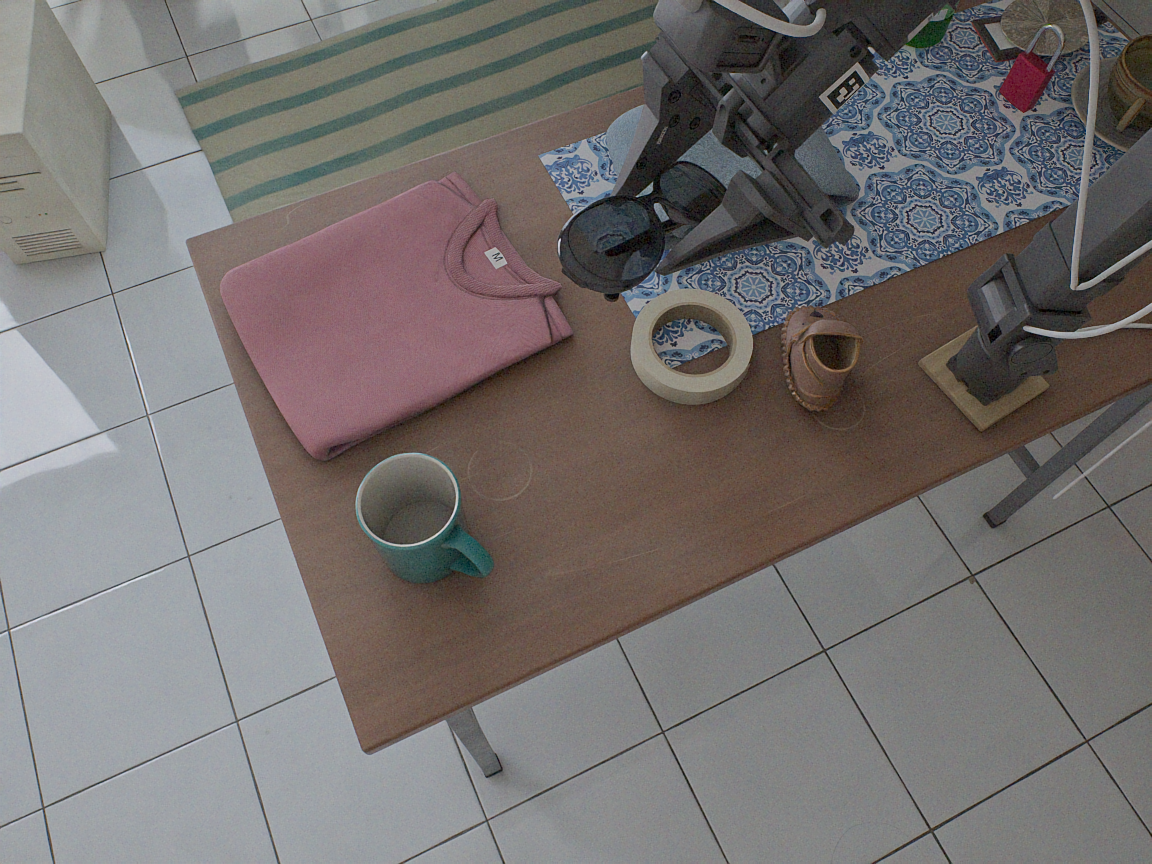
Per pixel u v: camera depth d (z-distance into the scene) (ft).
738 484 2.590
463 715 2.936
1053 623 4.870
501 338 2.758
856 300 2.889
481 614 2.407
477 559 2.211
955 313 2.871
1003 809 4.439
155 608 4.841
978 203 3.075
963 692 4.696
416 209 2.974
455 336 2.763
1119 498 5.211
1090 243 2.090
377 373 2.695
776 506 2.561
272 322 2.765
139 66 6.703
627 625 2.400
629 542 2.505
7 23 5.366
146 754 4.502
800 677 4.721
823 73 1.445
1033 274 2.261
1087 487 5.240
